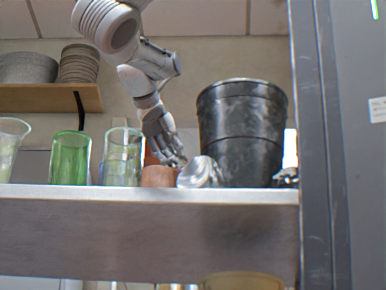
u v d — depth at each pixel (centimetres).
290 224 169.4
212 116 192.7
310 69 91.3
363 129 83.5
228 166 183.2
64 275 221.1
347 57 89.2
